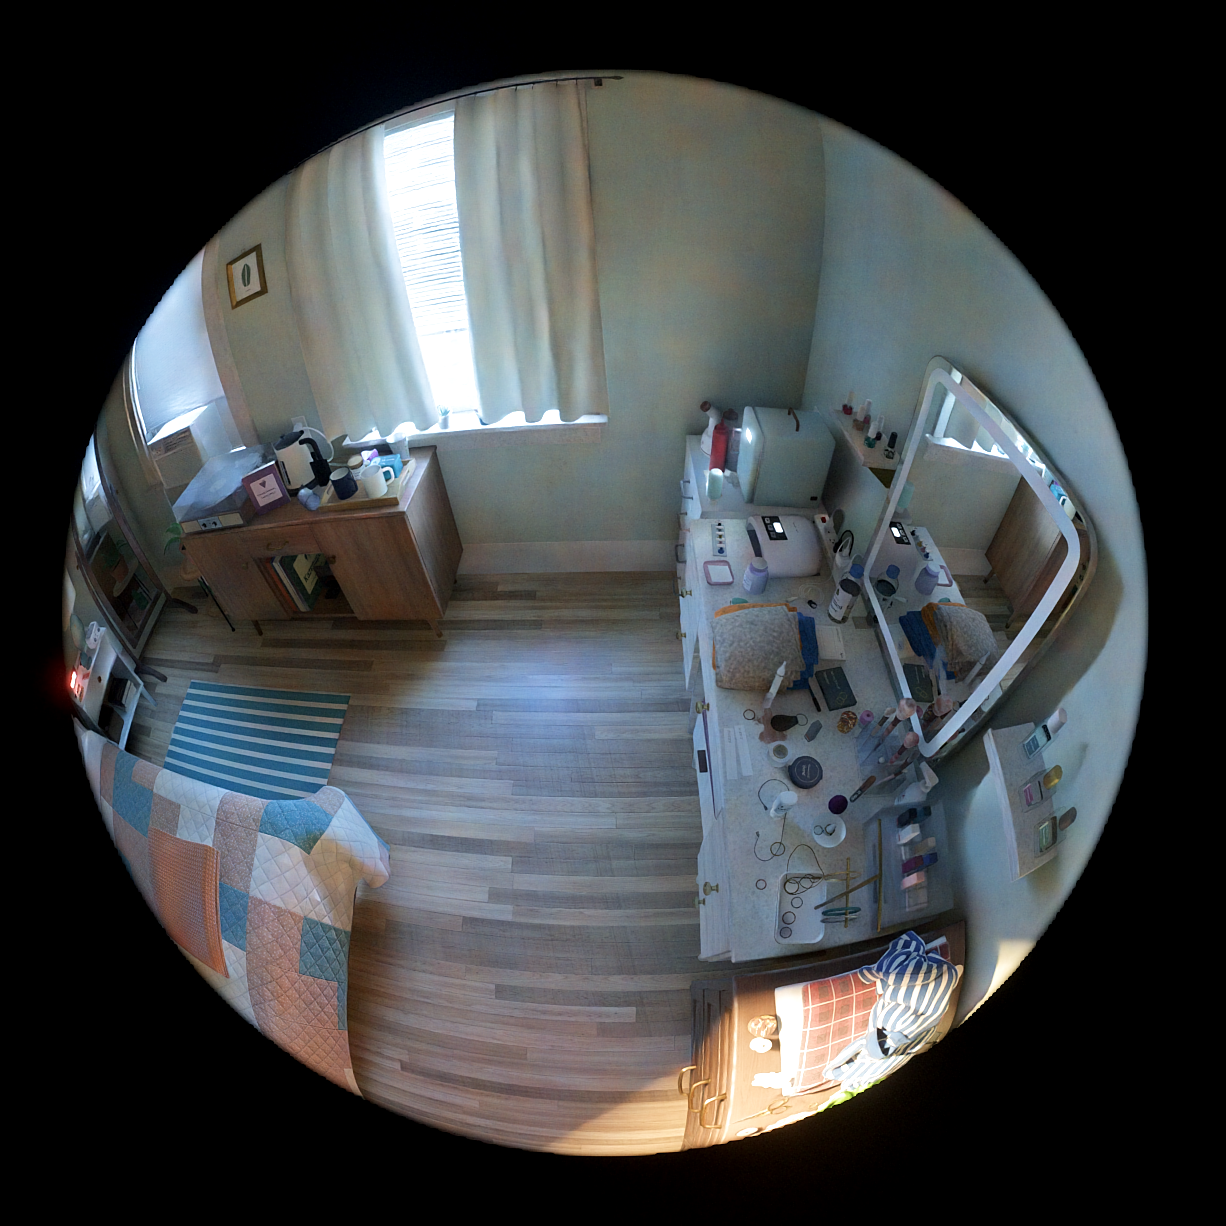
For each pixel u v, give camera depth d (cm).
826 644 121.8
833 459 152.1
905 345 96.1
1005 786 54.8
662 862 159.4
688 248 134.7
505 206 111.4
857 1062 43.4
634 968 135.7
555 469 204.4
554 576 245.4
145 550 224.1
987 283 55.6
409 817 170.4
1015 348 55.7
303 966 93.5
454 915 147.5
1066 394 44.6
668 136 101.5
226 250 107.0
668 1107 98.0
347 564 183.8
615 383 175.0
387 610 204.3
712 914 102.6
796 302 145.9
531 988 131.4
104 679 150.1
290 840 108.0
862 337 117.9
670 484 209.1
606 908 149.6
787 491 151.4
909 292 87.1
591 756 186.1
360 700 203.0
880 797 95.8
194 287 115.5
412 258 135.7
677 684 204.9
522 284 132.5
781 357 163.1
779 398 176.0
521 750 188.3
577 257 131.8
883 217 84.1
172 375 149.1
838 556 134.3
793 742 106.2
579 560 241.2
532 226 124.2
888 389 109.4
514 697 203.4
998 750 59.5
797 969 66.4
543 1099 101.6
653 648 216.8
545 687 206.1
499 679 209.0
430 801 174.8
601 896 152.4
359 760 184.9
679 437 191.8
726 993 76.4
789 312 149.2
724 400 178.5
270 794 172.2
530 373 156.1
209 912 82.2
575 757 186.0
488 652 217.9
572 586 240.9
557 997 129.4
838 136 77.3
